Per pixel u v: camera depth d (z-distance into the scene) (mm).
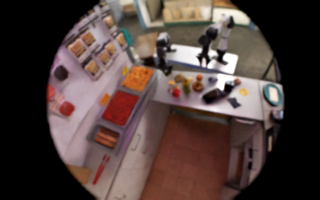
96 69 687
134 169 939
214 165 1288
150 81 1056
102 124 765
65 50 502
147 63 2516
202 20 3423
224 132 1488
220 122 1581
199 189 1172
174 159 1432
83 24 504
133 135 814
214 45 2683
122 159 722
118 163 696
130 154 840
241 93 794
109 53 767
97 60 726
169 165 1401
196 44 2854
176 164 1391
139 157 999
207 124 1607
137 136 903
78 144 695
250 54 2259
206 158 1356
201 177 1244
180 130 1641
